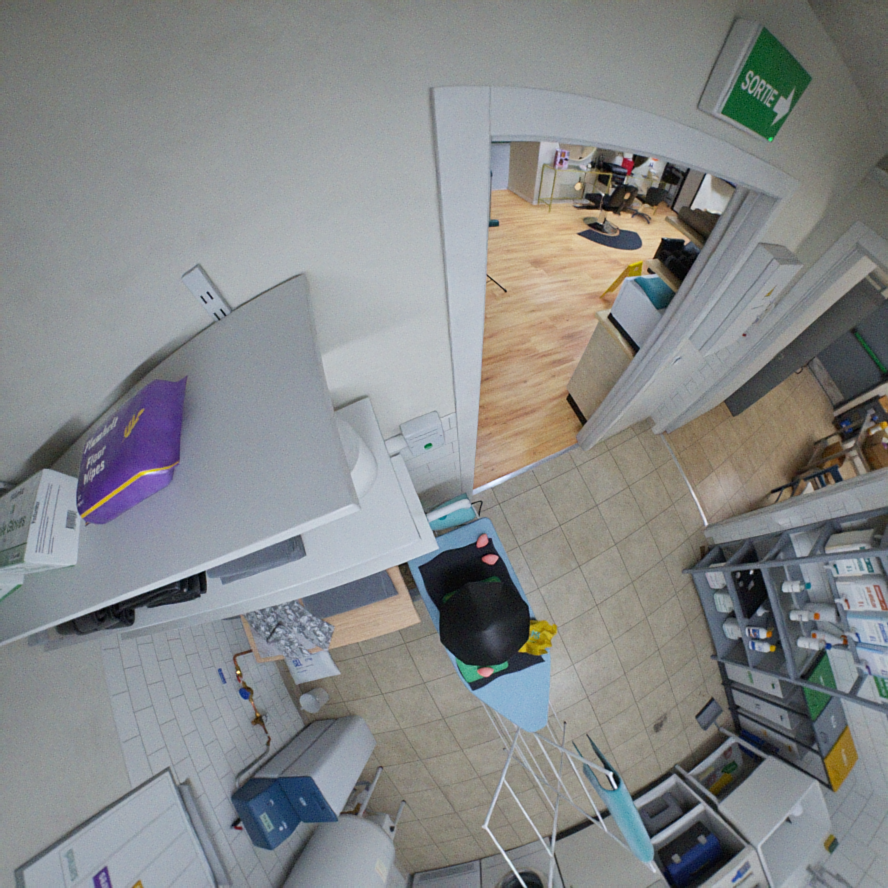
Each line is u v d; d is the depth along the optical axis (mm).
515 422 2321
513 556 1968
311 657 1624
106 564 165
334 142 171
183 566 171
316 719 1505
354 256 313
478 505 2104
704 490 2046
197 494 194
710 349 912
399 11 76
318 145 167
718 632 1477
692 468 2123
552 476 2158
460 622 866
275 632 984
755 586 1270
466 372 641
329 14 66
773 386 1671
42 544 123
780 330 905
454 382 660
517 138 220
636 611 1757
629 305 1305
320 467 199
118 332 193
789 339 1154
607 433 2036
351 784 918
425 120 179
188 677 844
